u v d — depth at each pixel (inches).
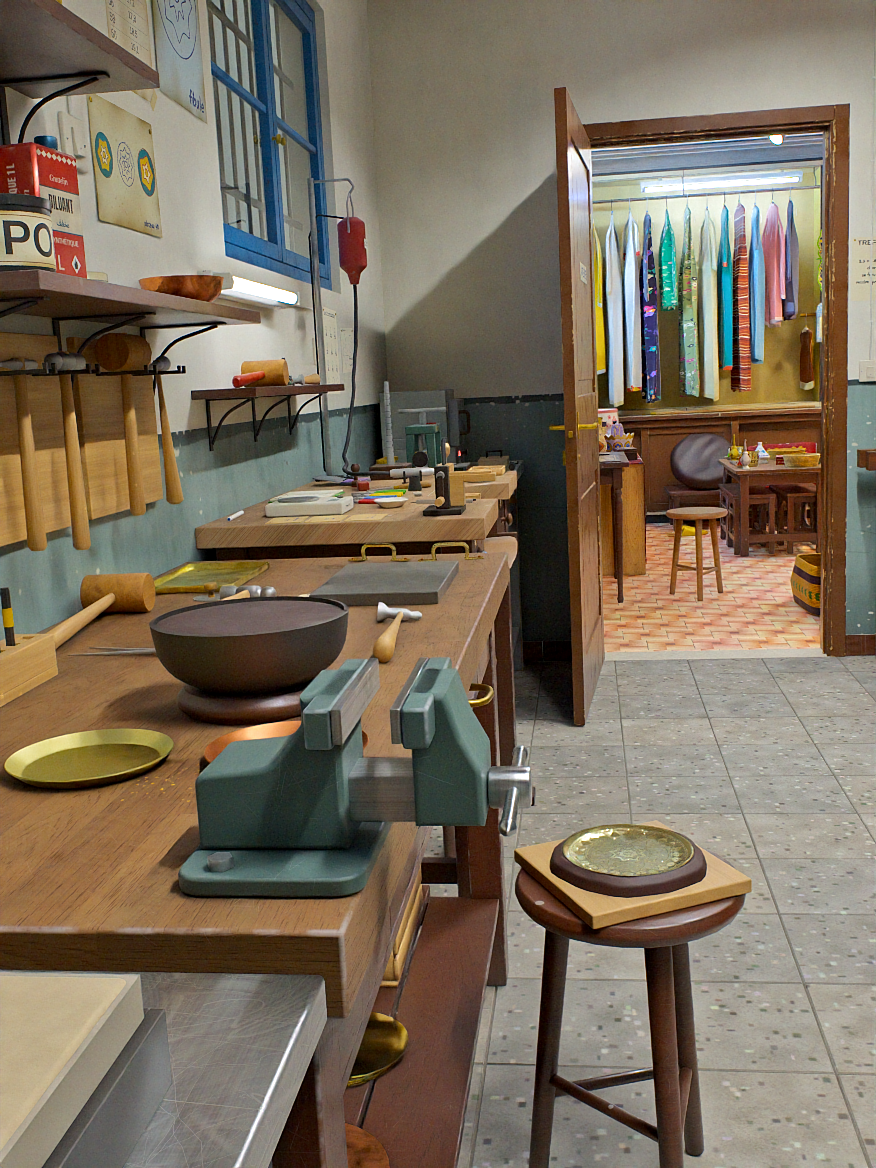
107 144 79.51
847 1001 86.79
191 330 95.65
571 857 63.17
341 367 154.22
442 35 179.92
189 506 93.94
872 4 171.77
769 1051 80.98
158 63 89.51
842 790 129.81
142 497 76.91
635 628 216.44
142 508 76.95
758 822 121.63
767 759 140.92
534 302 185.02
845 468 182.98
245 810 32.01
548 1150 68.12
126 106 83.21
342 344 155.02
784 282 343.71
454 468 143.23
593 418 177.72
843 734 148.94
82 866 33.18
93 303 61.34
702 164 353.95
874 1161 69.33
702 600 237.77
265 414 112.43
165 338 89.66
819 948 94.87
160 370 81.50
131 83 66.25
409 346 188.63
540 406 187.65
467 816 31.33
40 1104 17.97
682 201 365.32
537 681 182.36
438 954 81.72
